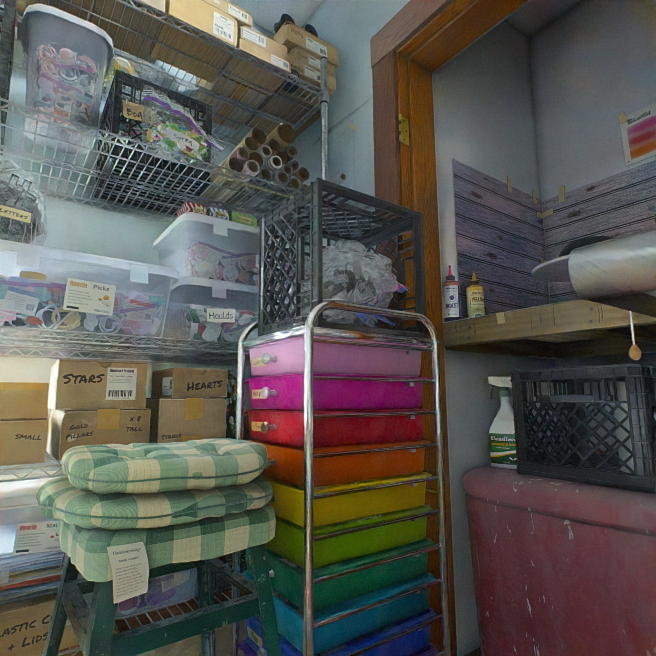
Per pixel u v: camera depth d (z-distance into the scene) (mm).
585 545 993
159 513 646
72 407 1010
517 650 1110
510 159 1878
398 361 1054
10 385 989
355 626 894
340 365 954
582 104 1878
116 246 1555
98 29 1145
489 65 1874
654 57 1675
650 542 907
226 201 1581
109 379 1061
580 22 1915
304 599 810
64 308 1044
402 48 1469
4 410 944
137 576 624
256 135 1418
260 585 762
